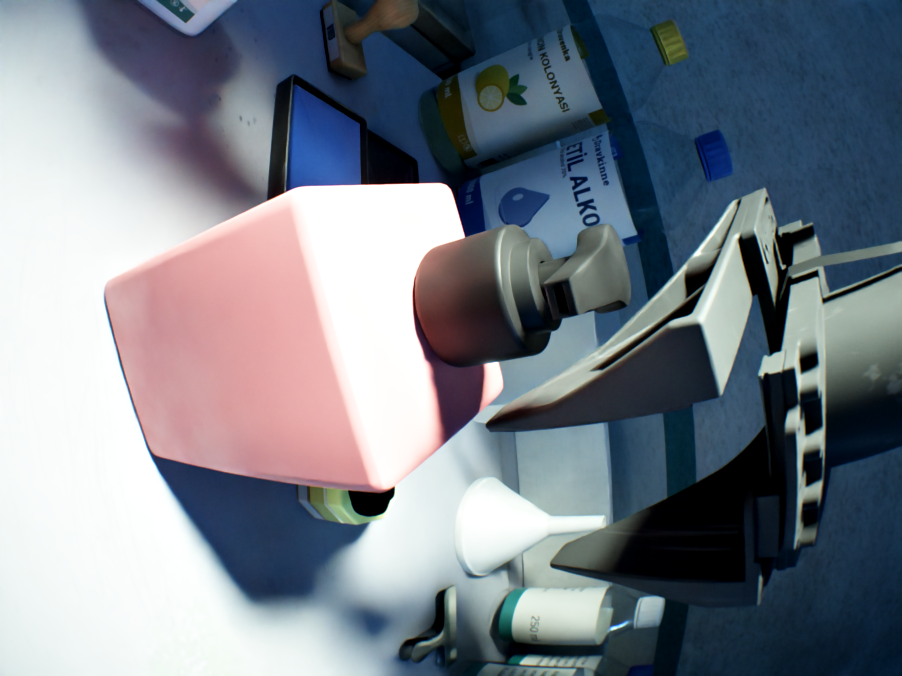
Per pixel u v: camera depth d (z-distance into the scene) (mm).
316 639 195
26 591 101
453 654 261
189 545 172
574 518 303
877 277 85
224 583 175
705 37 423
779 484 77
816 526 72
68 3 196
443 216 160
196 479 190
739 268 113
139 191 213
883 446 63
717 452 333
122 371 181
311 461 118
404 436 114
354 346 113
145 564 151
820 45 330
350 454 110
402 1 328
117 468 162
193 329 143
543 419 126
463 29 572
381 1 332
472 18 627
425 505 305
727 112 398
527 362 445
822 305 98
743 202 142
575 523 299
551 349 434
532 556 380
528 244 118
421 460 120
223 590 173
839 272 294
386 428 112
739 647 217
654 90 454
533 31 563
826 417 79
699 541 110
